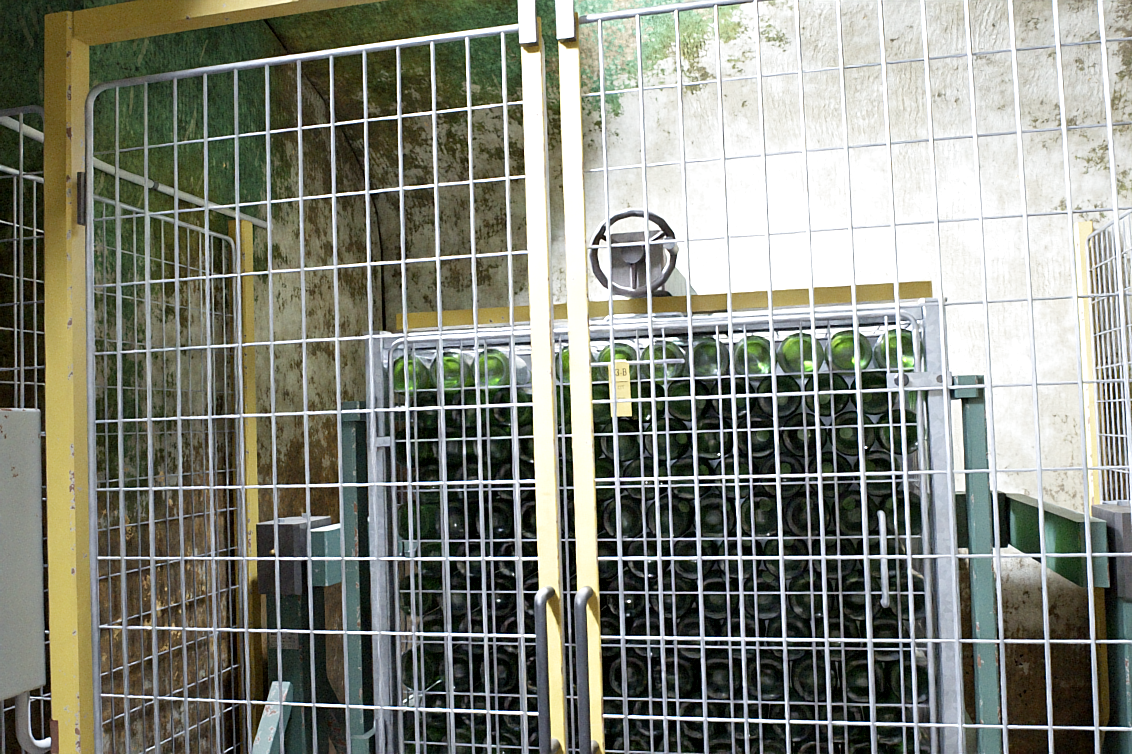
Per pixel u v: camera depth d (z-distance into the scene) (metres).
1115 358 2.850
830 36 2.941
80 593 1.472
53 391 1.480
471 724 1.965
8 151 2.198
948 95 3.089
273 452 1.414
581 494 1.297
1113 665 2.182
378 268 3.681
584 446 1.298
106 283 2.216
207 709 2.510
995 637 1.760
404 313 1.375
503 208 3.582
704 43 3.003
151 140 2.394
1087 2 2.766
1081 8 2.786
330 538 2.535
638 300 2.106
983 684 1.760
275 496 1.412
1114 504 2.255
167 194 2.452
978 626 1.767
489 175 3.536
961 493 2.892
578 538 1.296
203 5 1.449
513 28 1.350
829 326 1.835
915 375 1.786
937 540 1.788
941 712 1.785
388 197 3.646
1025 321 3.177
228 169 2.729
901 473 1.221
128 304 2.288
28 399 2.162
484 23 2.970
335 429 3.284
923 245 3.258
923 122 3.163
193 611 2.472
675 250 1.881
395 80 3.248
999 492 2.875
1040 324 3.166
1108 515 2.133
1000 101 3.074
